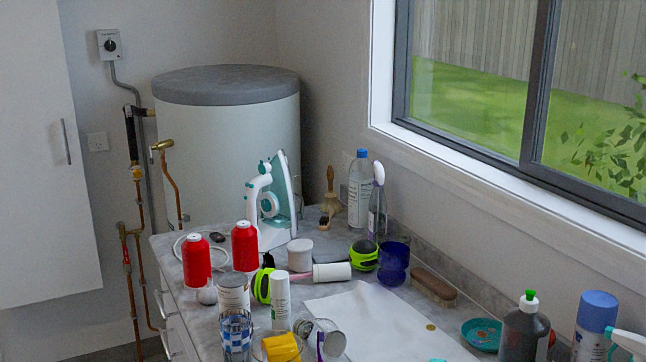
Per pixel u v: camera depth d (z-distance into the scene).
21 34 1.903
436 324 1.373
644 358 0.952
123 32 2.202
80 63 2.172
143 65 2.272
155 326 2.661
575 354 1.069
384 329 1.346
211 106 1.875
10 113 1.963
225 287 1.328
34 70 1.953
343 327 1.360
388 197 1.820
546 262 1.245
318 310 1.426
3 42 1.888
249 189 1.677
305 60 2.234
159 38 2.265
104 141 2.278
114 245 2.454
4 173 2.015
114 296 2.527
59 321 2.457
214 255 1.703
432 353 1.265
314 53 2.149
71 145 2.081
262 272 1.437
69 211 2.152
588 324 1.031
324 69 2.093
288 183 1.741
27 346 2.431
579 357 1.061
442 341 1.304
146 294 2.590
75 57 2.158
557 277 1.223
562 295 1.219
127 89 2.275
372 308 1.402
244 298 1.354
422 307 1.441
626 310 1.079
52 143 2.051
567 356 1.203
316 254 1.687
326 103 2.124
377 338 1.319
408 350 1.258
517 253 1.324
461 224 1.498
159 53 2.283
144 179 2.419
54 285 2.216
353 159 1.794
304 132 2.358
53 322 2.447
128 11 2.186
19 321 2.383
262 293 1.415
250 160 1.963
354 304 1.449
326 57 2.063
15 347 2.411
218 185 1.973
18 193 2.055
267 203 1.731
